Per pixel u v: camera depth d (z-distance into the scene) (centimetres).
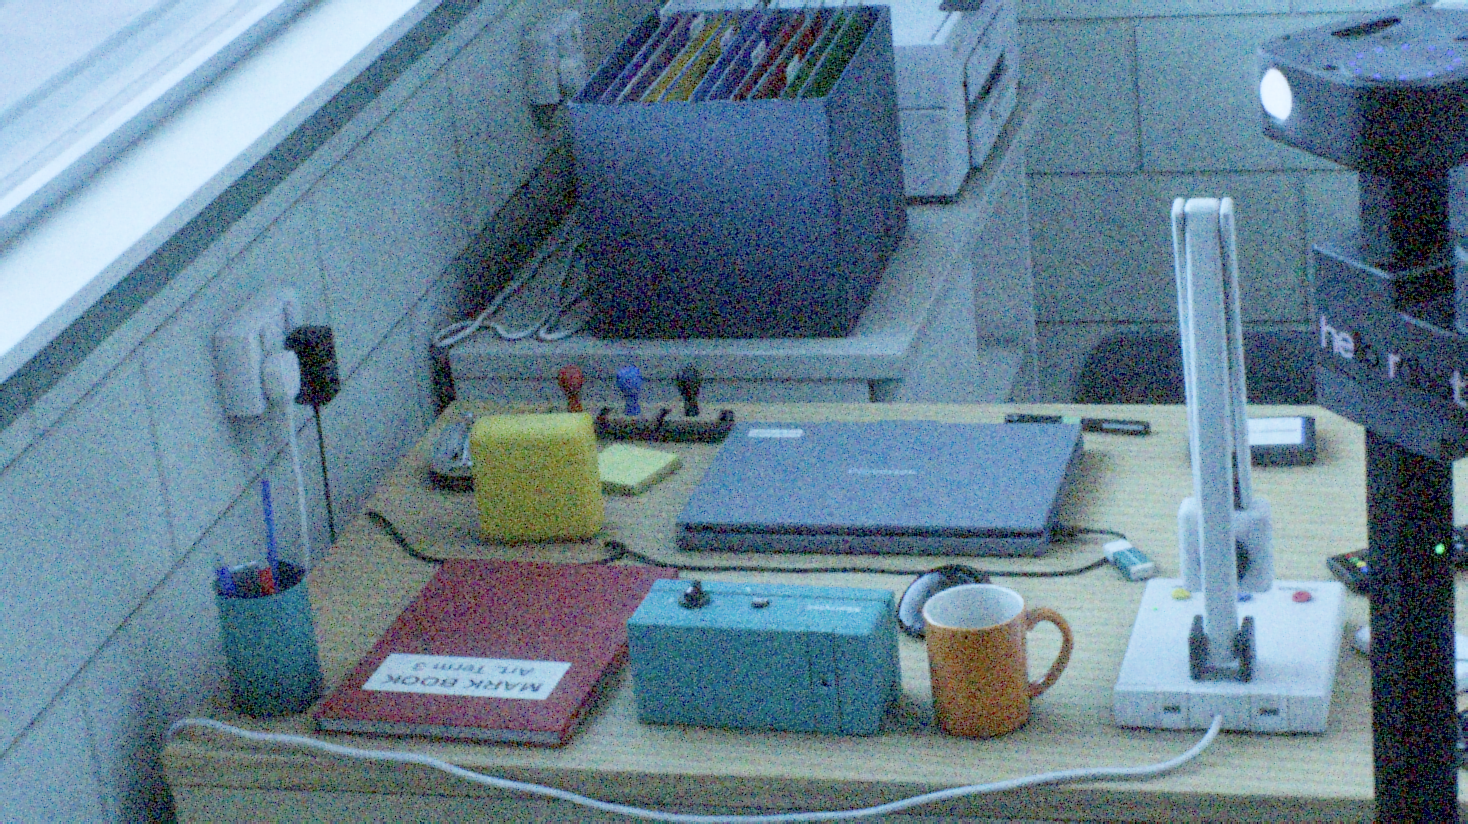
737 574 288.5
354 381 323.2
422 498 311.1
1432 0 188.3
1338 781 244.6
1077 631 271.7
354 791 264.8
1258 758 249.0
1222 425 246.0
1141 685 254.5
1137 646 260.3
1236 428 249.8
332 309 317.6
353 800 265.0
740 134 327.2
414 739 265.7
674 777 256.5
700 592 263.2
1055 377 430.9
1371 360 180.5
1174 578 279.0
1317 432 304.4
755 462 303.7
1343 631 266.9
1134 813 247.5
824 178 326.9
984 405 318.4
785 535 290.9
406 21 330.6
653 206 332.4
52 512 261.6
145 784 278.3
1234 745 251.2
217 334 290.8
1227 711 252.3
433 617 282.7
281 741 265.6
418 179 339.8
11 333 253.5
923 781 251.1
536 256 365.6
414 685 271.0
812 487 297.1
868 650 255.3
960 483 294.7
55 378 262.0
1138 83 412.8
